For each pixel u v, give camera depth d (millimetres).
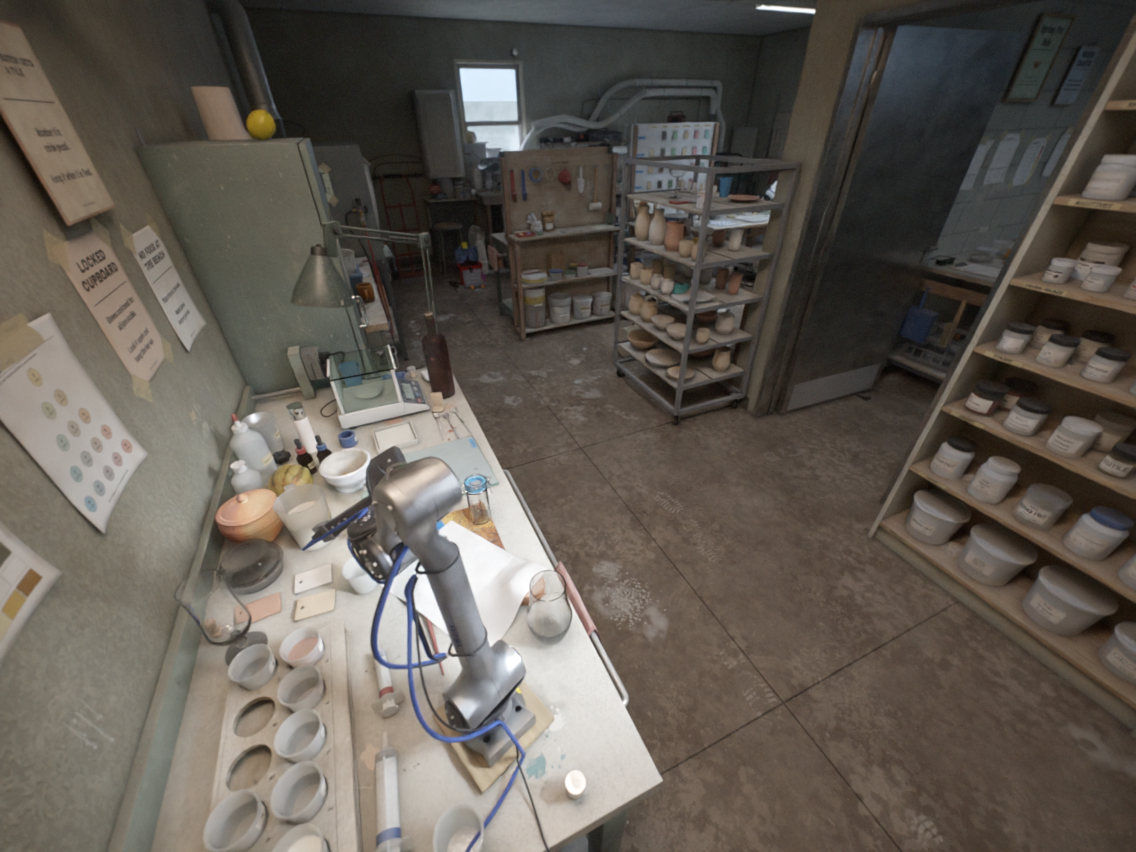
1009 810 1316
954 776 1386
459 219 6040
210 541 980
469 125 5891
